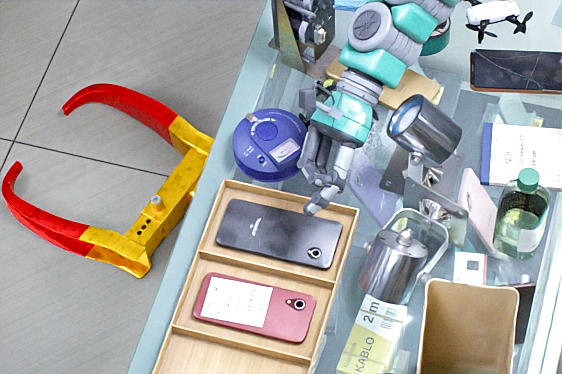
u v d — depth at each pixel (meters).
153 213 3.073
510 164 2.054
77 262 3.103
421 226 1.962
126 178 3.210
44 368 2.975
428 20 1.906
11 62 3.395
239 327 1.934
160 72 3.360
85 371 2.967
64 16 3.460
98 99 3.297
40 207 3.181
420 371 1.855
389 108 2.120
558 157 2.057
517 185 1.875
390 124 1.985
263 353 1.920
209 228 2.021
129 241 3.029
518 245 1.948
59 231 3.059
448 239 1.996
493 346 1.842
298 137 2.063
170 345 1.935
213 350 1.929
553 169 2.047
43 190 3.204
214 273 1.979
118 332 3.011
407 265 1.887
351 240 2.001
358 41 1.900
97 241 3.035
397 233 1.939
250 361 1.918
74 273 3.089
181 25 3.431
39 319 3.035
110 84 3.274
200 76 3.349
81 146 3.261
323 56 2.179
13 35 3.437
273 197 2.049
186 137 3.162
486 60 2.150
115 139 3.267
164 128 3.204
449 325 1.807
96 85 3.281
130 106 3.250
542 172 2.045
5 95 3.345
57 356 2.988
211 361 1.920
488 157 2.061
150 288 3.062
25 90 3.350
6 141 3.277
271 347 1.927
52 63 3.388
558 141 2.071
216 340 1.928
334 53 2.181
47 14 3.466
